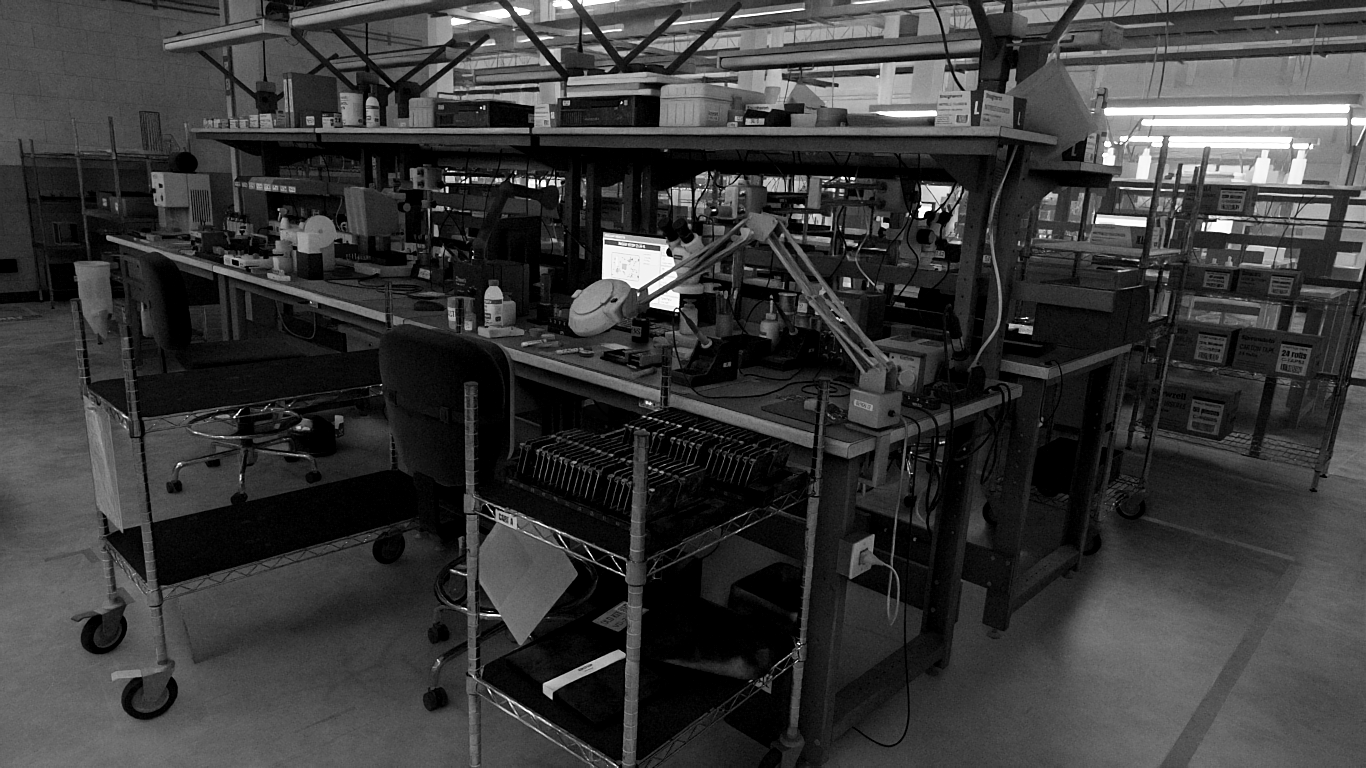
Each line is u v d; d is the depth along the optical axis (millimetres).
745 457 1695
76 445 4195
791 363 2505
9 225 7717
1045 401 5275
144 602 2771
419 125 3823
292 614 2742
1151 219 3133
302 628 2663
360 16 3721
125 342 1985
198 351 3626
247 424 3757
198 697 2301
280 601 2818
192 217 5529
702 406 2103
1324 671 2703
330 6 3848
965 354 2234
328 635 2631
